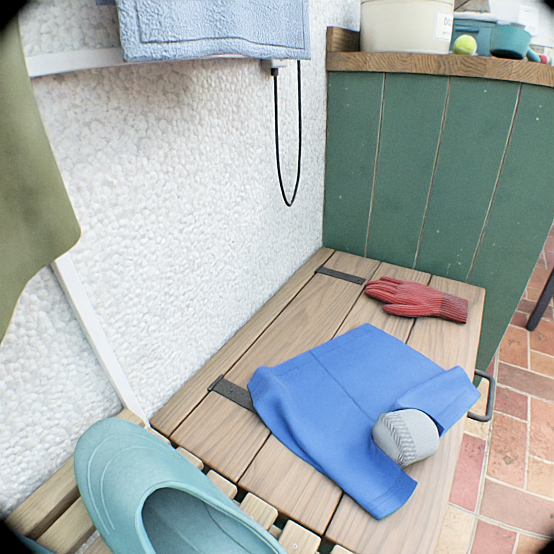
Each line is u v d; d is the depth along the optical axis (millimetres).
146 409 462
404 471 384
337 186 776
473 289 684
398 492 353
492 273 685
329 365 527
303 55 392
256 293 653
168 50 234
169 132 373
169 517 279
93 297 345
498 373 1042
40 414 317
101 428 310
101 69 282
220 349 566
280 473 390
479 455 819
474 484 757
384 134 661
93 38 265
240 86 453
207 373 523
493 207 620
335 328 601
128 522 225
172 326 467
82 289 313
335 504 357
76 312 318
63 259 288
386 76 602
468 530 668
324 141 736
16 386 289
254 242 596
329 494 367
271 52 333
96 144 302
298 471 391
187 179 418
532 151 537
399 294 644
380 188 724
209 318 539
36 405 311
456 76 542
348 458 397
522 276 653
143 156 352
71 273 298
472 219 654
